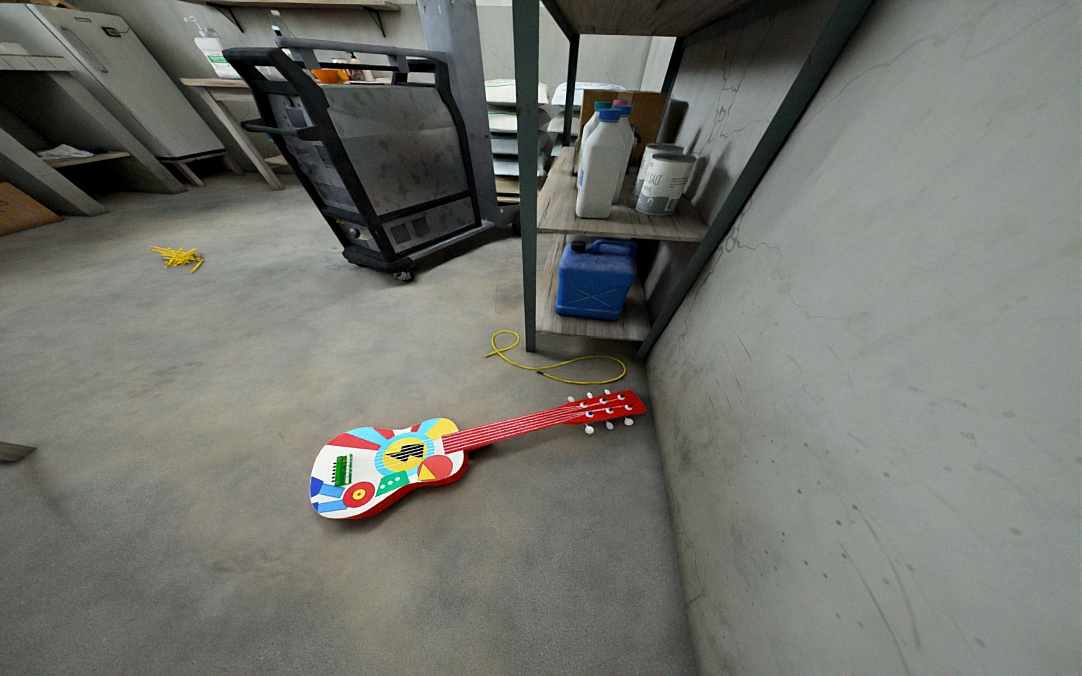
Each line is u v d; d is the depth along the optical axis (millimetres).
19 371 941
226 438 791
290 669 490
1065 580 169
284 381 940
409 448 776
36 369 949
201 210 2029
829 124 381
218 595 556
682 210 750
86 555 595
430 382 953
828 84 392
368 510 616
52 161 1766
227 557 599
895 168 293
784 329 409
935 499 230
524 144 499
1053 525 176
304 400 888
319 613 541
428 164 1190
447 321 1190
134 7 1916
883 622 252
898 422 261
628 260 837
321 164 1018
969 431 216
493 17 1805
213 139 2443
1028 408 191
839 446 310
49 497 672
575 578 589
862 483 283
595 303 952
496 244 1747
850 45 366
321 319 1178
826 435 326
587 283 883
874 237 304
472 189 1433
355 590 566
